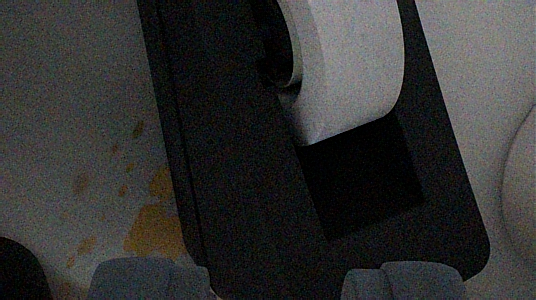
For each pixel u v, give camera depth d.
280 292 0.243
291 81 0.241
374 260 0.247
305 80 0.233
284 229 0.240
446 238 0.253
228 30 0.235
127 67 0.272
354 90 0.229
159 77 0.264
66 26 0.262
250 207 0.241
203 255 0.270
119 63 0.271
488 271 0.346
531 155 0.322
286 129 0.241
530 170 0.321
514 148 0.329
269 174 0.239
